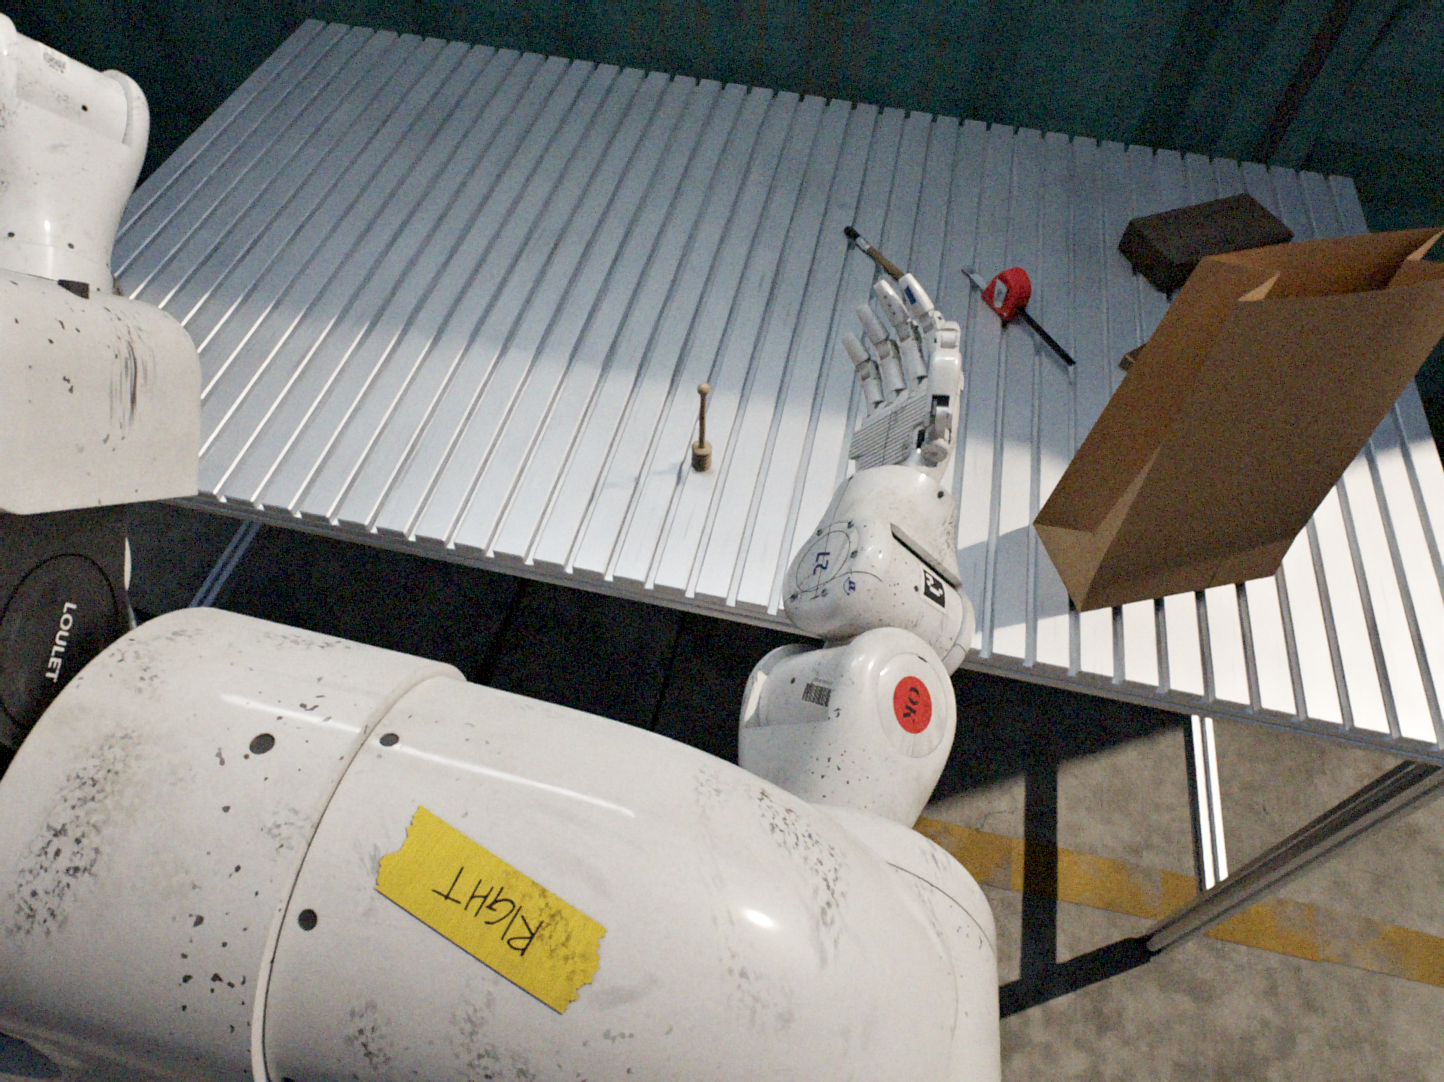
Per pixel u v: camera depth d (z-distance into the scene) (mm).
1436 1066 1321
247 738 192
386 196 1190
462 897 179
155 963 179
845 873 204
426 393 993
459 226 1159
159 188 1180
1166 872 1464
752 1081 177
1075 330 1095
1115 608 882
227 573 1464
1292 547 918
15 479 176
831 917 194
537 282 1113
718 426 981
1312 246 662
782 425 986
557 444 958
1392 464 987
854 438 670
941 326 624
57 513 195
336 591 1704
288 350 1022
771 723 529
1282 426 723
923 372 667
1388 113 1367
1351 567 906
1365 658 847
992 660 846
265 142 1247
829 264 1144
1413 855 1497
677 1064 175
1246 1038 1332
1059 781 1546
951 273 1143
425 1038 177
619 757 206
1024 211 1223
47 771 187
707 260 1139
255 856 180
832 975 187
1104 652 840
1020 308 1081
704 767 214
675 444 964
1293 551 915
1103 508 838
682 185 1247
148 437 214
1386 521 949
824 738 474
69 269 581
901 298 1112
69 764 188
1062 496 868
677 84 1372
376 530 902
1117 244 1190
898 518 553
